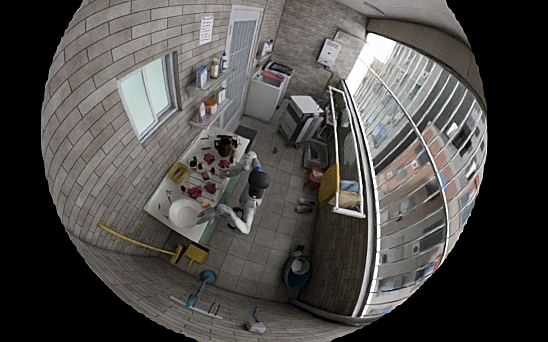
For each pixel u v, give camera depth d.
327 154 2.622
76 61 0.207
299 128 2.559
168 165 1.143
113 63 0.404
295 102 2.428
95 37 0.250
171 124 1.026
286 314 0.658
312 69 3.385
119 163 0.603
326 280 0.983
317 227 1.837
